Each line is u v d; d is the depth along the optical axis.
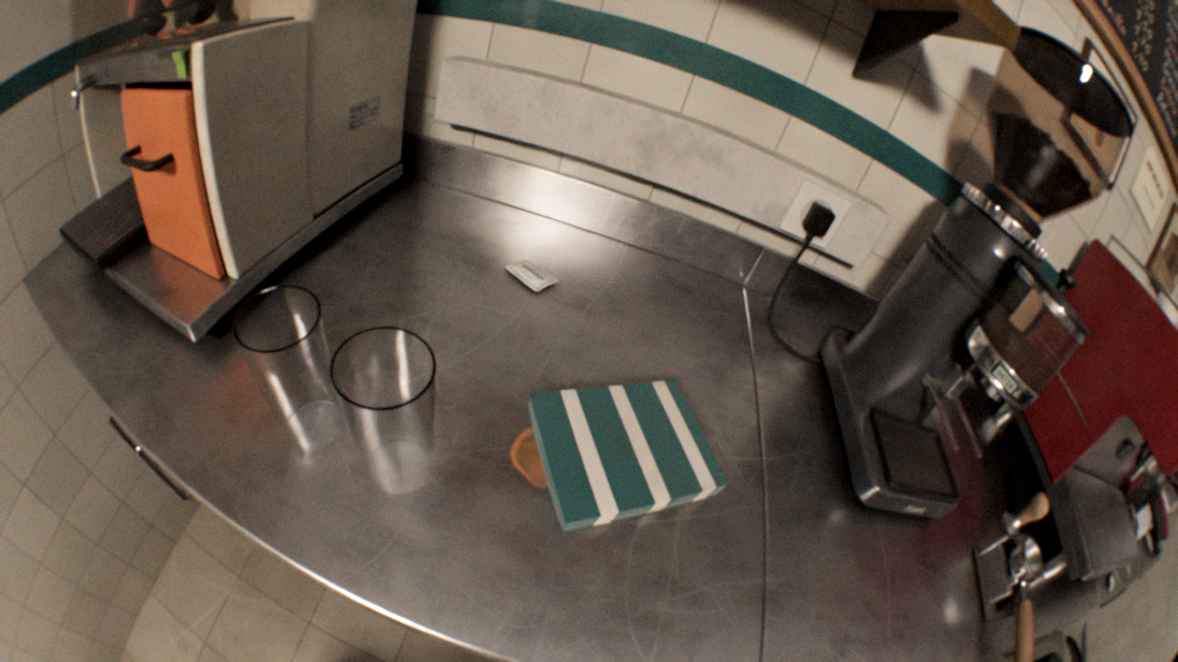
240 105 0.274
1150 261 0.289
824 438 0.461
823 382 0.544
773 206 0.547
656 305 0.578
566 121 0.542
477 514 0.311
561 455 0.344
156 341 0.313
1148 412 0.178
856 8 0.381
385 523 0.282
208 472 0.252
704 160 0.533
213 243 0.325
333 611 0.803
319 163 0.430
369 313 0.438
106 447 0.490
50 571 0.227
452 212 0.633
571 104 0.526
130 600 0.479
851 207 0.513
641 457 0.361
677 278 0.645
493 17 0.506
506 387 0.415
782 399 0.497
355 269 0.485
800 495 0.390
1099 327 0.333
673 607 0.283
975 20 0.195
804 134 0.518
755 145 0.526
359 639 0.771
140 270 0.319
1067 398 0.388
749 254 0.644
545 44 0.524
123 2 0.252
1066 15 0.195
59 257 0.311
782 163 0.506
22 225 0.222
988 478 0.464
